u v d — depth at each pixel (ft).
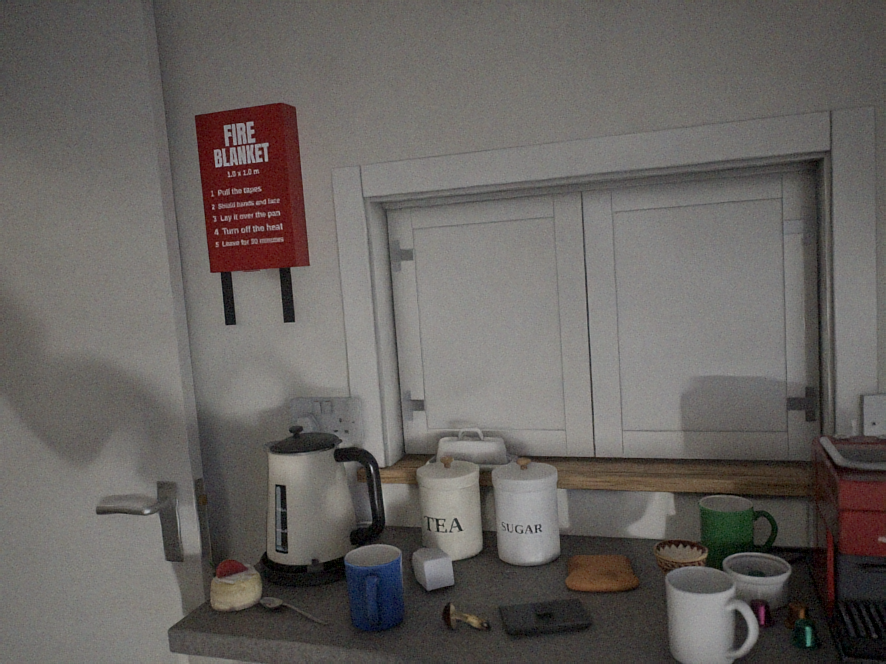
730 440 4.323
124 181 4.469
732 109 3.903
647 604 3.514
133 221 4.483
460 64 4.322
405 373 4.910
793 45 3.780
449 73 4.348
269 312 4.912
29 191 4.702
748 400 4.275
